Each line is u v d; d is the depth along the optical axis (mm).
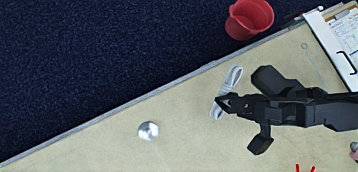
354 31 846
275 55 799
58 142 685
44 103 1478
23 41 1528
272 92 726
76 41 1566
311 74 803
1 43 1511
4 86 1467
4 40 1516
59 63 1530
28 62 1509
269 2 1759
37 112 1463
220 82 763
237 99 378
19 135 1428
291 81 778
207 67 825
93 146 693
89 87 1526
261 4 1462
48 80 1504
